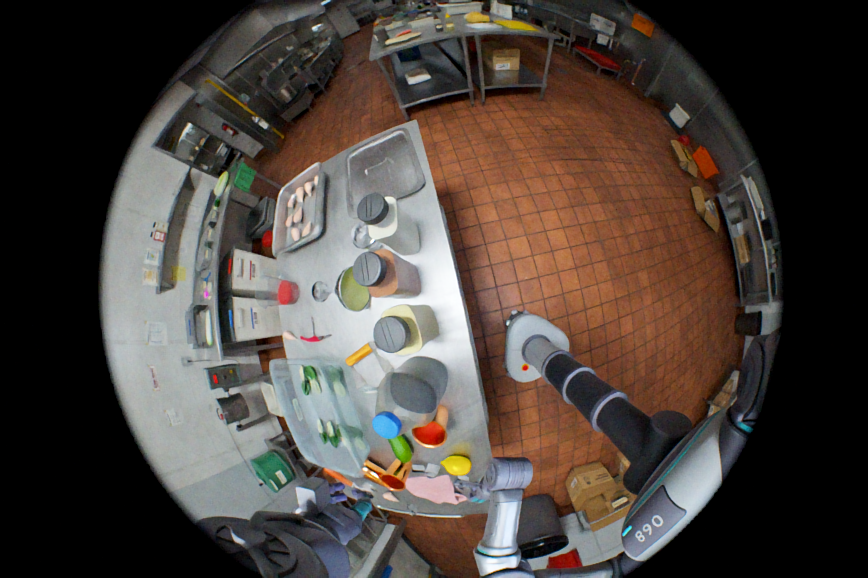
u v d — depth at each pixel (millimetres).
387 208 318
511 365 1016
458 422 439
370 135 1694
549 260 1260
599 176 1198
